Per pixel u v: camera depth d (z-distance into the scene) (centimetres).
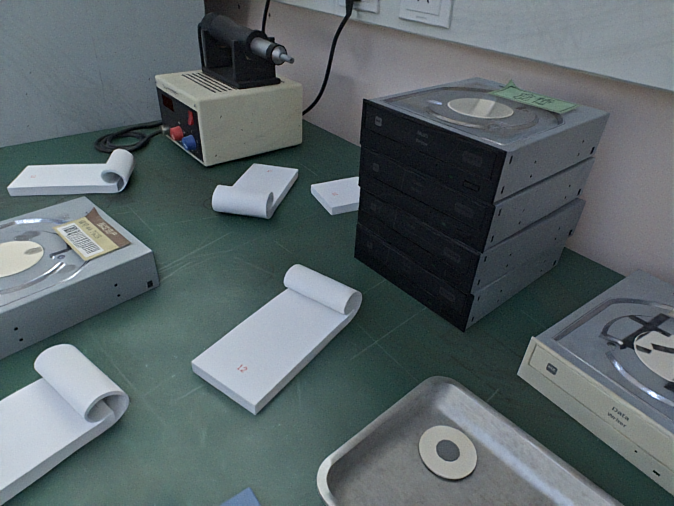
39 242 42.3
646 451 30.2
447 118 37.8
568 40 47.9
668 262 51.6
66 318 38.7
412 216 41.0
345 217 56.9
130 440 30.9
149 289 43.7
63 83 81.3
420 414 32.9
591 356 34.0
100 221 45.6
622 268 55.8
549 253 46.9
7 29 73.1
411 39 69.1
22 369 35.4
